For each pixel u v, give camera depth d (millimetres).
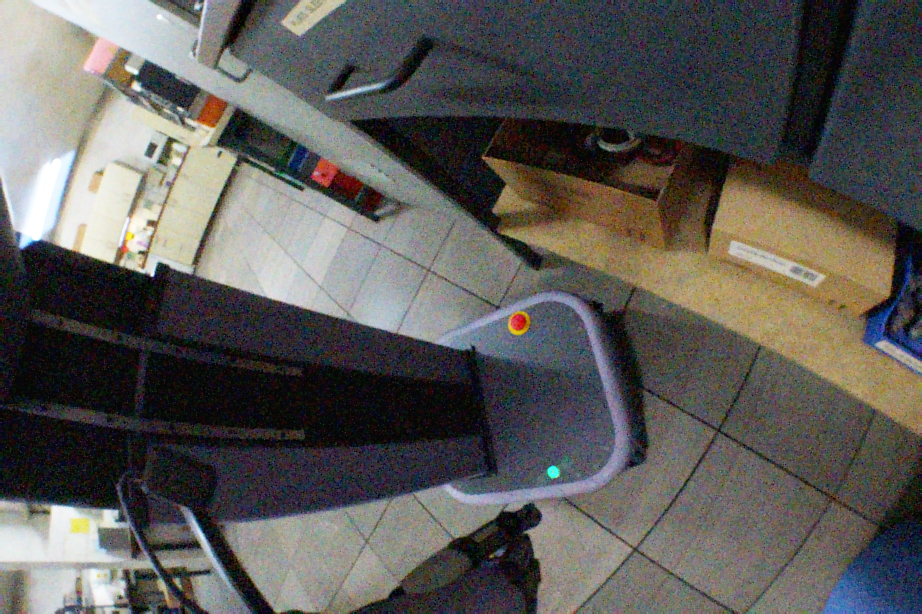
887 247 217
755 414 544
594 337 573
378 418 445
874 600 184
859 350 291
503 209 752
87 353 179
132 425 192
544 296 651
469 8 121
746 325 419
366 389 448
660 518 603
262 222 2583
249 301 344
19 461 99
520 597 115
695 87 102
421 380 550
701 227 491
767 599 384
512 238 811
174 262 4107
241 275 2588
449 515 912
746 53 70
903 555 190
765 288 409
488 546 139
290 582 1299
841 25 56
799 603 333
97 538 1197
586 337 581
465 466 558
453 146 806
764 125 93
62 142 2035
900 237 227
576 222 638
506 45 139
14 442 100
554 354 609
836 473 390
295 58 240
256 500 265
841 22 56
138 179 3372
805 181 302
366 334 488
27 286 114
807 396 479
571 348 592
